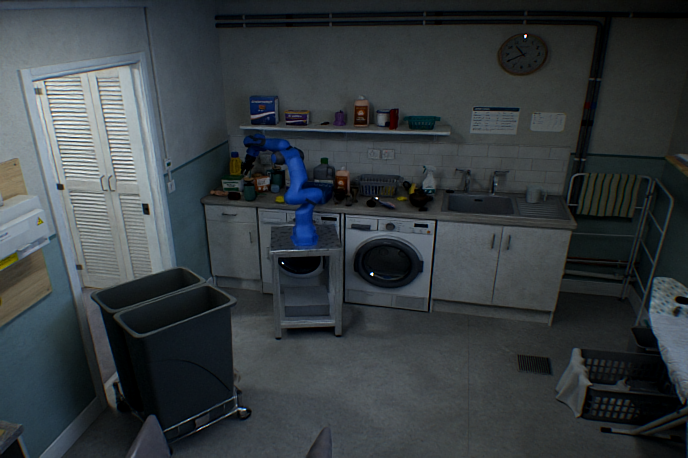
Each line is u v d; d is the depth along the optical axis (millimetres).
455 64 3785
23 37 2287
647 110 3598
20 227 2183
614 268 4123
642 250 4003
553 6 3478
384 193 4003
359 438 2868
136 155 3397
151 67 3270
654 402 2784
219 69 4187
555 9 3483
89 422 2989
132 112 3273
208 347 2658
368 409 3074
